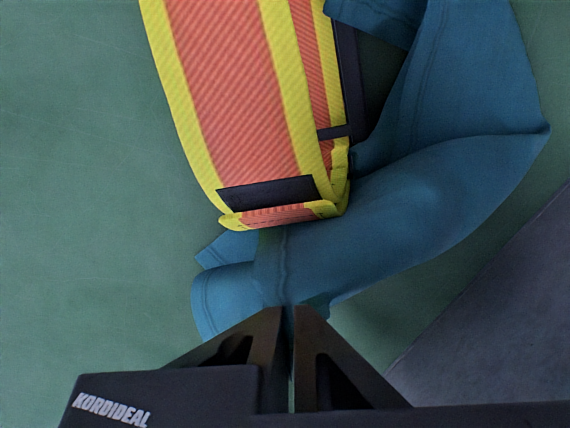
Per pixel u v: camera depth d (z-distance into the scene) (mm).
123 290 268
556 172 236
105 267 263
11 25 217
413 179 171
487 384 208
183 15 123
